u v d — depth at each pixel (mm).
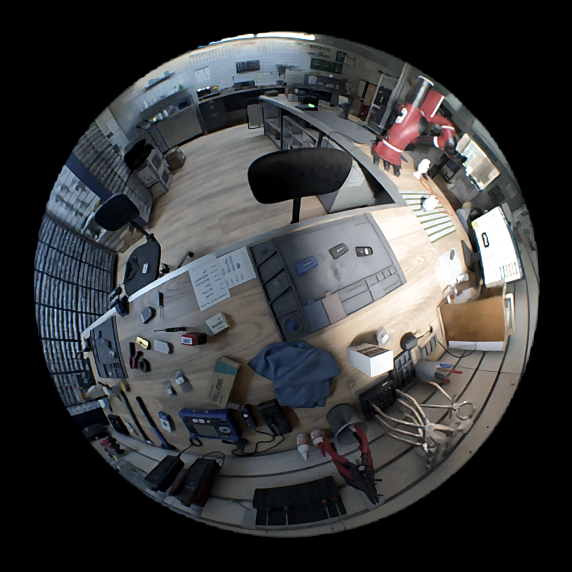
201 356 357
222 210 1403
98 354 302
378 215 470
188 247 1307
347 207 1288
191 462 201
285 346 367
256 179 429
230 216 1384
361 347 339
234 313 386
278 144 1605
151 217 1411
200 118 1663
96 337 312
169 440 257
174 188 1519
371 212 471
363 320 388
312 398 317
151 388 314
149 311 362
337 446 247
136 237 1269
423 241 457
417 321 386
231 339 371
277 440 301
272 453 286
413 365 335
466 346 246
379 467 116
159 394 312
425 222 483
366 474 65
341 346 372
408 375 335
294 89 935
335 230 442
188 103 1013
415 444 110
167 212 1418
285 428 289
